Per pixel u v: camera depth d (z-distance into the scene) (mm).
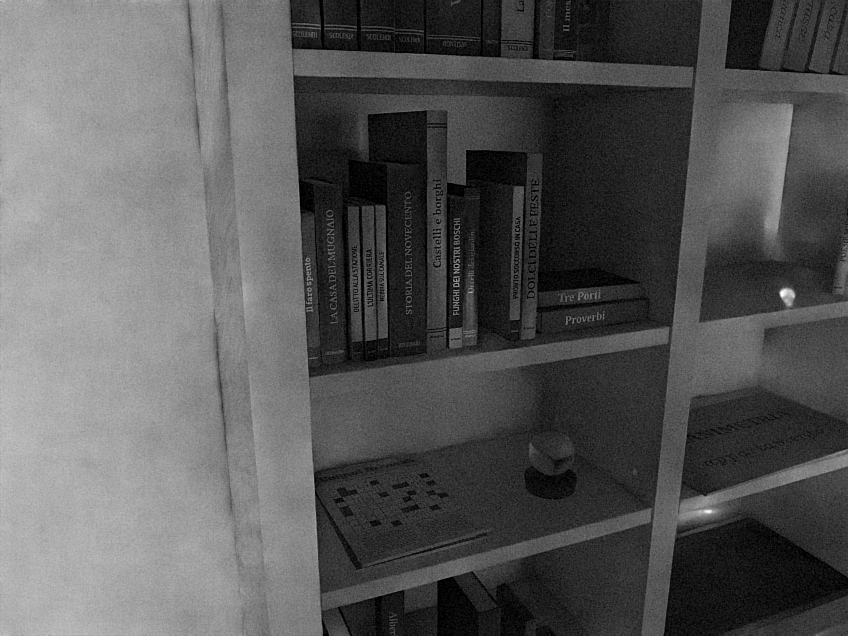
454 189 848
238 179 678
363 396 1146
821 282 1235
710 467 1142
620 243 1040
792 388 1441
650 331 946
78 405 981
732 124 1317
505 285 888
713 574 1388
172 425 1043
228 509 1113
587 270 1072
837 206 1303
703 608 1289
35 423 964
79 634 1064
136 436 1025
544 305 937
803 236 1379
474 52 784
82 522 1024
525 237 865
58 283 932
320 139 1014
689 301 956
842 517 1362
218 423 1071
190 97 941
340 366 800
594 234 1097
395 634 1065
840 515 1365
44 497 994
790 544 1467
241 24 644
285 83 673
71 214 918
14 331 925
